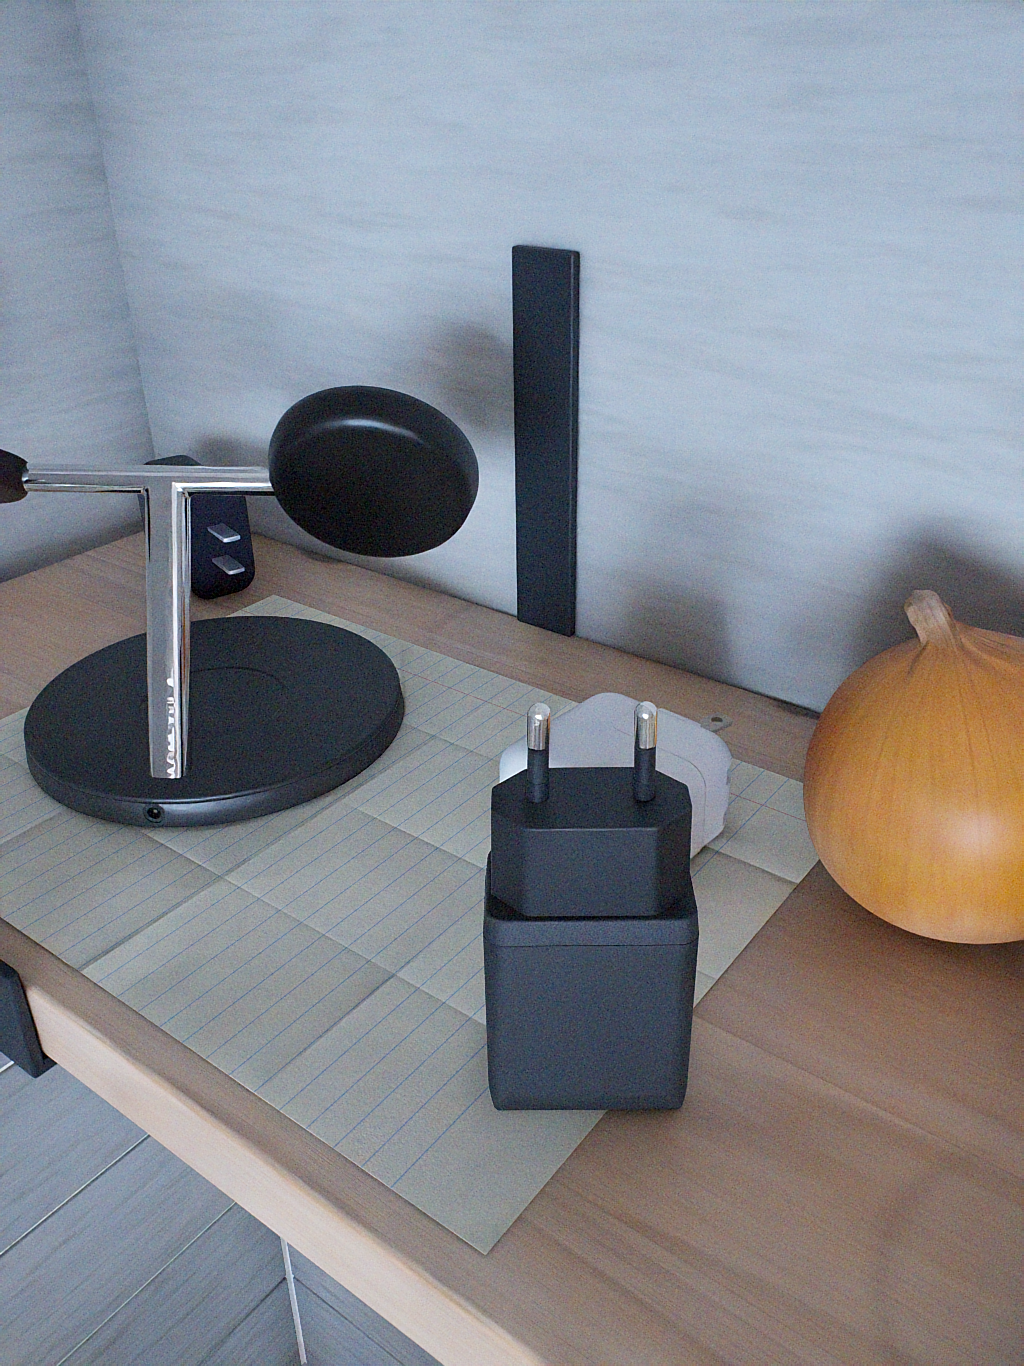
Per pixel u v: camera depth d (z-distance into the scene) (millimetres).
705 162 321
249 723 345
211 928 281
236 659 380
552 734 302
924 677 255
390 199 391
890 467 323
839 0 284
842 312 314
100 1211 633
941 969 267
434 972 267
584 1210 214
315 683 365
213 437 500
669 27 312
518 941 208
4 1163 570
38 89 444
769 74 301
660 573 385
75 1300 638
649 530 381
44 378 478
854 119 293
